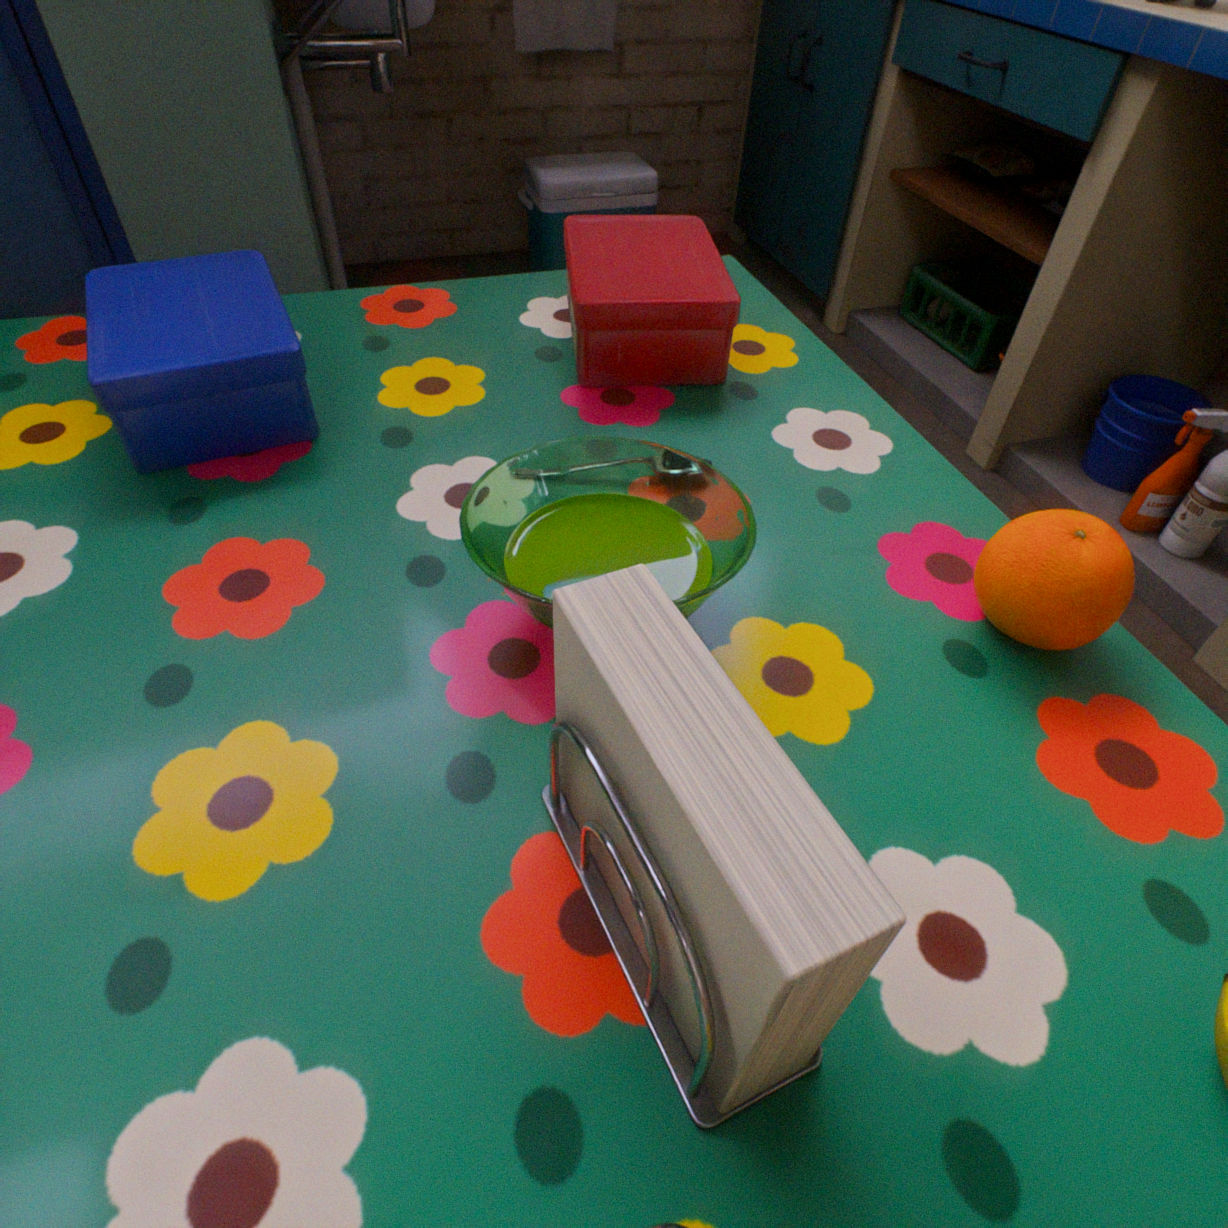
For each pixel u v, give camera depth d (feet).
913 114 6.550
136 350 1.665
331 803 1.171
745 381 2.115
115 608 1.439
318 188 5.314
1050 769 1.260
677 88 8.390
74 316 2.246
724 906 0.683
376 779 1.203
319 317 2.295
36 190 4.177
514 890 1.086
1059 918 1.085
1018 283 7.199
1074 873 1.133
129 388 1.592
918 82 6.382
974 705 1.348
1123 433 5.432
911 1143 0.891
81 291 4.560
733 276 2.612
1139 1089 0.938
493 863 1.113
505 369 2.116
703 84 8.439
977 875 1.126
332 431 1.875
